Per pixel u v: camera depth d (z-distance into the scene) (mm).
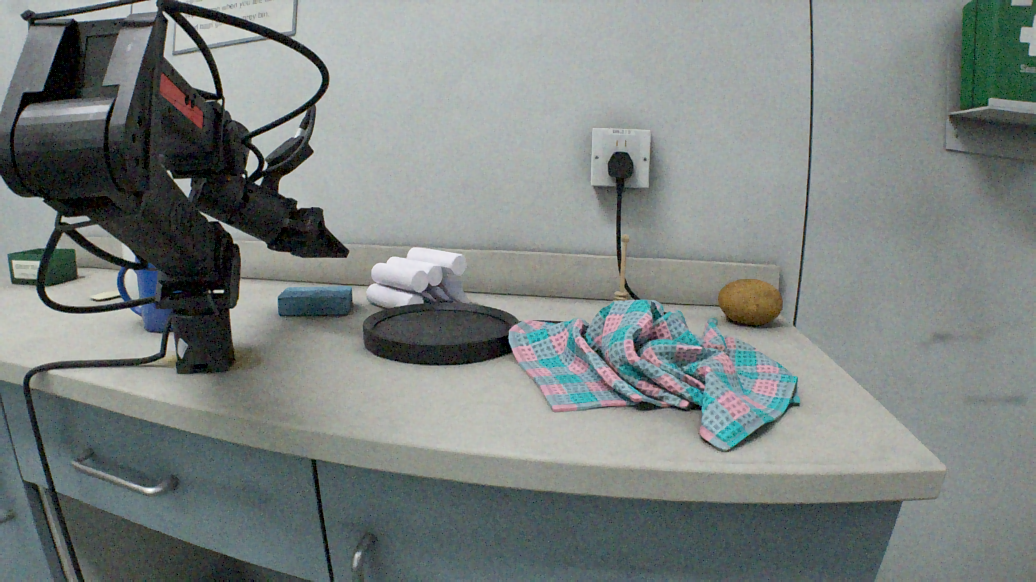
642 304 512
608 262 842
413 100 859
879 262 783
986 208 729
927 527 846
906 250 770
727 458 367
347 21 851
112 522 688
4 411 531
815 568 387
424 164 877
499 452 379
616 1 779
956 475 818
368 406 446
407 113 865
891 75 723
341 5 847
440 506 429
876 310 797
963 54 664
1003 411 781
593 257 845
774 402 448
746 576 398
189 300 482
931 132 727
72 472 520
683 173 813
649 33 780
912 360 800
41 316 640
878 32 713
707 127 793
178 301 479
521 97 831
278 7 862
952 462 815
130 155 259
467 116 851
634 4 775
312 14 858
